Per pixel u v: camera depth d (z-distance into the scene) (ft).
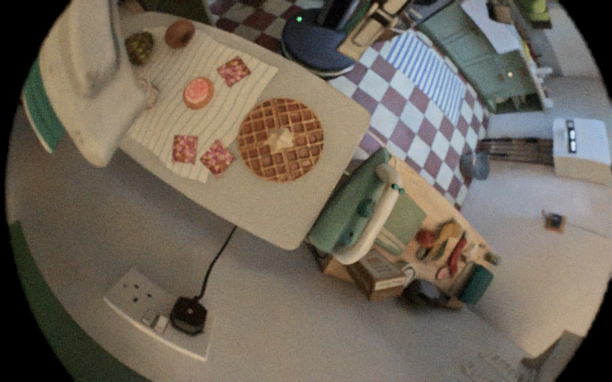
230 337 0.674
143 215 1.052
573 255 1.141
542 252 2.190
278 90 1.255
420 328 1.620
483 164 4.857
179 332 0.495
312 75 1.287
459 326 2.031
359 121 1.407
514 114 4.226
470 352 1.217
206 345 0.521
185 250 1.088
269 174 1.289
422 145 4.859
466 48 3.718
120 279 0.483
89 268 0.383
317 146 1.330
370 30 0.439
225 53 1.117
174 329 0.491
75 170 0.661
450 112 4.952
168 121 1.106
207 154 1.187
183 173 1.188
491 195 4.550
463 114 5.126
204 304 0.779
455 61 4.660
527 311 1.820
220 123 1.203
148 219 1.062
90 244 0.477
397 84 4.466
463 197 5.546
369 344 1.088
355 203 1.300
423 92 4.668
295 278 1.649
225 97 1.181
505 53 2.659
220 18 3.251
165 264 0.840
